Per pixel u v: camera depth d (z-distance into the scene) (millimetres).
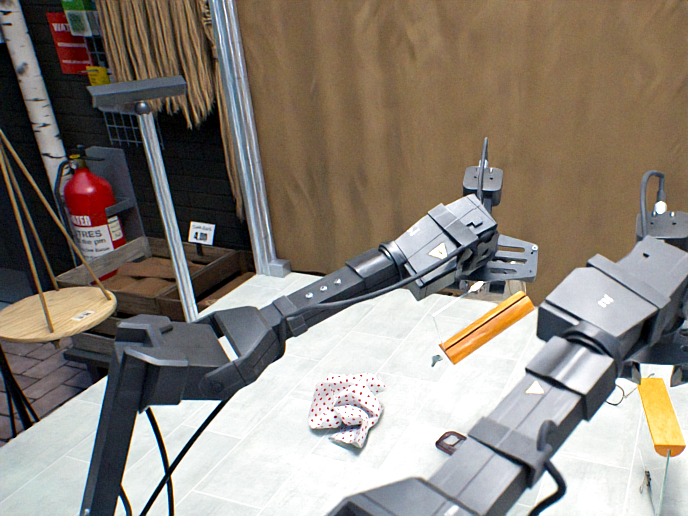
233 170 2092
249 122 1517
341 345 1373
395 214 1544
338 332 1421
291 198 1609
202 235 2403
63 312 1680
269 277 1667
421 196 1488
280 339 602
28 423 1957
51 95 2411
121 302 2089
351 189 1545
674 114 1246
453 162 1433
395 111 1420
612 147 1316
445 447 1086
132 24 1985
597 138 1305
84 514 574
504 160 1392
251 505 971
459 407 1182
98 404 1192
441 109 1391
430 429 1127
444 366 1301
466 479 359
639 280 449
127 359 533
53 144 2401
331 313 626
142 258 2624
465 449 376
